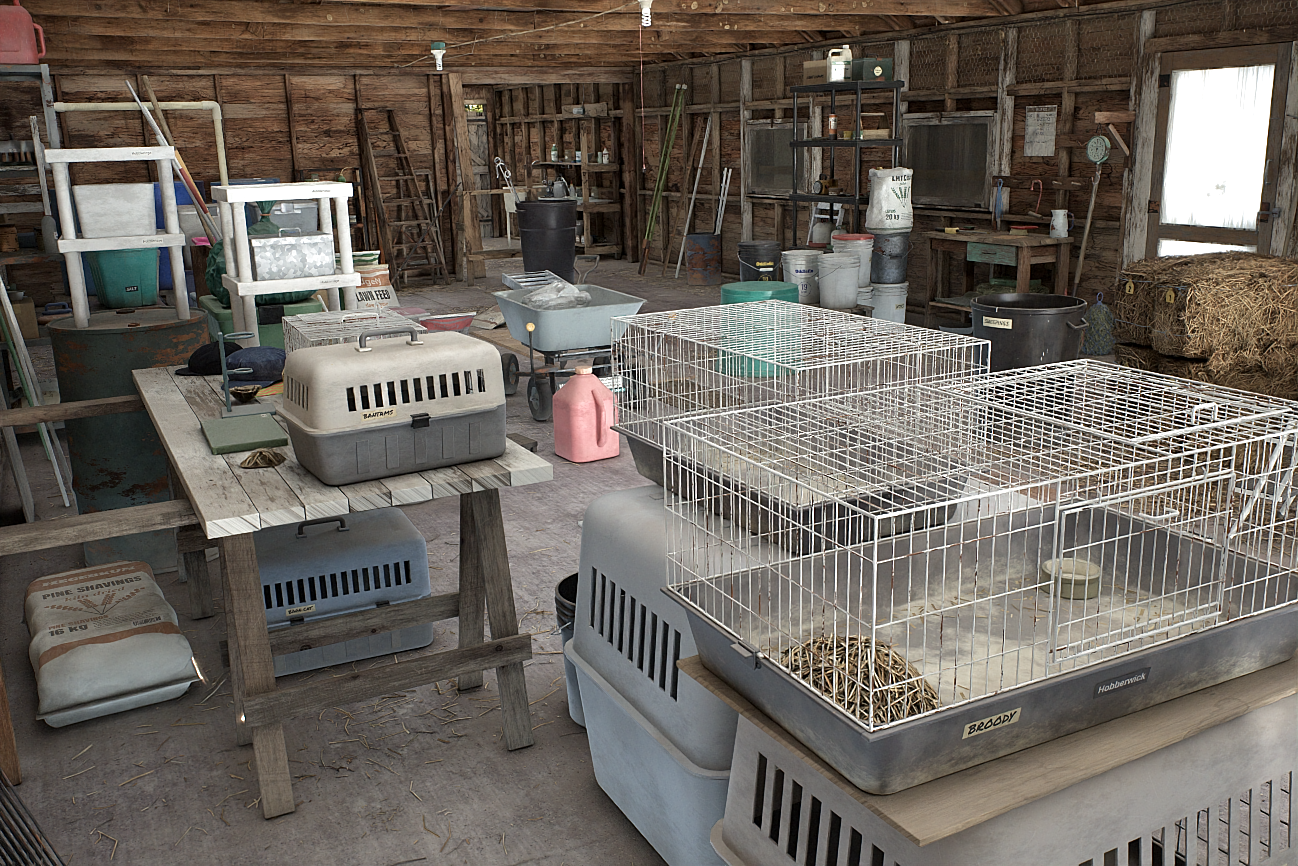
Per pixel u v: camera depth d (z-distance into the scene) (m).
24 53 5.940
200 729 3.193
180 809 2.811
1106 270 8.192
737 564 2.224
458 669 2.927
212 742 3.122
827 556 2.059
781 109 11.342
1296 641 1.871
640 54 12.486
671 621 2.304
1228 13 7.028
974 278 9.367
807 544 2.240
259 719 2.711
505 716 3.023
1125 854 1.670
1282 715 1.821
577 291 6.924
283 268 4.015
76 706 3.156
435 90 12.865
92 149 4.064
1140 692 1.717
